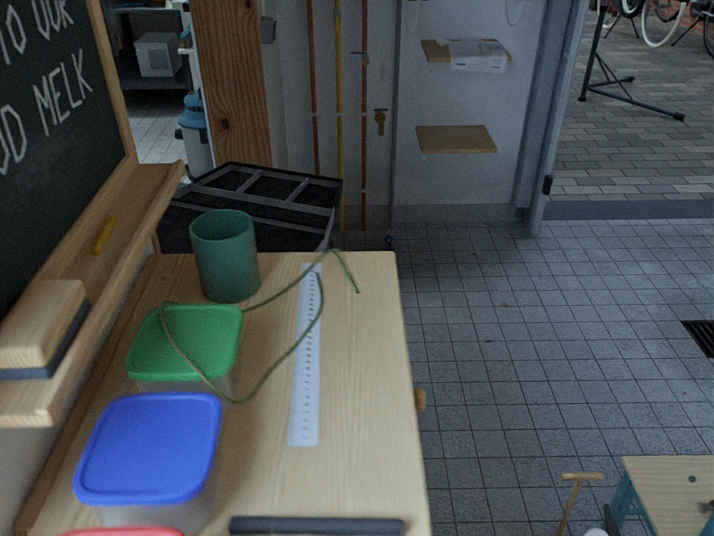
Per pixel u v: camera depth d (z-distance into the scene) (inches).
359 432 21.67
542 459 69.05
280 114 94.89
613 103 170.26
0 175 17.54
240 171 69.76
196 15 70.51
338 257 30.49
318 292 28.66
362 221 110.66
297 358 24.84
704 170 133.28
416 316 90.77
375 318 27.08
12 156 18.18
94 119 24.06
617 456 69.40
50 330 16.53
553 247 106.92
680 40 228.74
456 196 111.37
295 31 93.03
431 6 91.24
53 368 16.61
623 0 169.39
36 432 20.21
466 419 73.98
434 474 67.36
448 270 100.99
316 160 102.89
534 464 68.48
